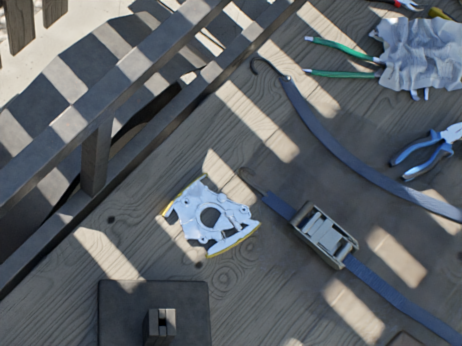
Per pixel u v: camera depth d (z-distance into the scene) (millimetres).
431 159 1184
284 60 1278
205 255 1118
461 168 1199
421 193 1172
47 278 1100
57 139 857
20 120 1149
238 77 1261
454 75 1252
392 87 1255
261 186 1176
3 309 1078
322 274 1115
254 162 1194
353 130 1225
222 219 1140
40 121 1144
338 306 1095
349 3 1335
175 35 924
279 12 1309
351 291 1105
